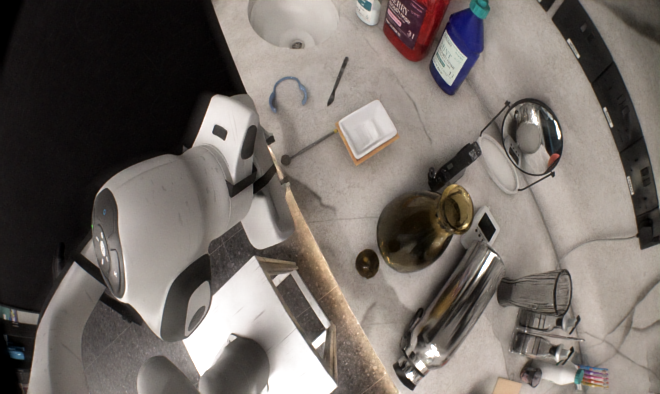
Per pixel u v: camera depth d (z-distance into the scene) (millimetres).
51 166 403
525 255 497
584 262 387
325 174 515
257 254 1377
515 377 417
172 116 913
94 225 95
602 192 291
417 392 414
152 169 134
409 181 523
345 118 495
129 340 1106
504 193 533
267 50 591
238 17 625
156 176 134
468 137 563
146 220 115
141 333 1144
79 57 313
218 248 1365
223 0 651
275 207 325
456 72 510
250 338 582
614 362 233
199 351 553
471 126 572
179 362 1145
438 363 349
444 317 369
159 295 141
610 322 280
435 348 352
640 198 167
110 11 340
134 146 915
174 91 827
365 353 1277
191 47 743
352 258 477
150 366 235
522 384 410
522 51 391
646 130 123
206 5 655
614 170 242
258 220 295
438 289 470
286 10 810
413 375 360
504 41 426
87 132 576
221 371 378
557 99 352
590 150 302
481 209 499
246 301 607
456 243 496
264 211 290
